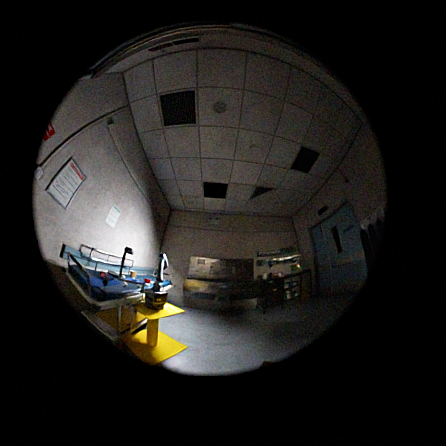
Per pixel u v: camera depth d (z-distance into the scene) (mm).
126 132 1182
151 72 647
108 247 1006
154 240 2440
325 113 708
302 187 2125
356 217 800
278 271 2272
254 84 796
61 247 292
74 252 437
